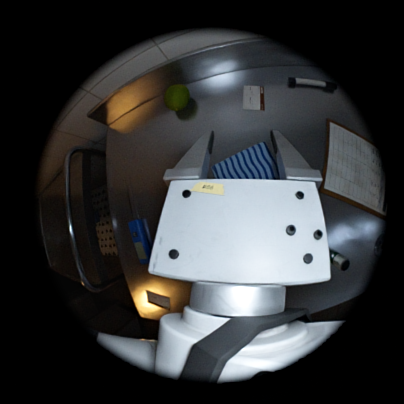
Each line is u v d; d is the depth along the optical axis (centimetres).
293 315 5.7
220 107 29.4
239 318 5.2
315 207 8.7
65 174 30.3
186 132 31.4
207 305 6.5
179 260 8.5
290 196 9.4
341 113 22.4
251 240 8.5
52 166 46.2
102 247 85.0
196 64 24.9
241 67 27.0
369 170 21.0
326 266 6.7
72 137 36.7
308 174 10.6
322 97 23.4
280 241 8.1
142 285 35.4
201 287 7.3
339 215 24.0
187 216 9.9
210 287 6.9
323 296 24.6
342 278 23.4
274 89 26.3
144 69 24.0
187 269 8.2
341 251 23.8
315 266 6.9
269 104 26.9
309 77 23.6
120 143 36.2
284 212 8.9
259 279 7.3
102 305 166.7
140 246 32.6
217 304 6.2
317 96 23.7
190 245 8.9
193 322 6.1
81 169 38.5
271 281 7.1
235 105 28.6
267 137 27.4
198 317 6.1
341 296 23.2
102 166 71.3
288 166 11.7
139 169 34.4
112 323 110.2
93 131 39.9
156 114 33.3
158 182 33.1
